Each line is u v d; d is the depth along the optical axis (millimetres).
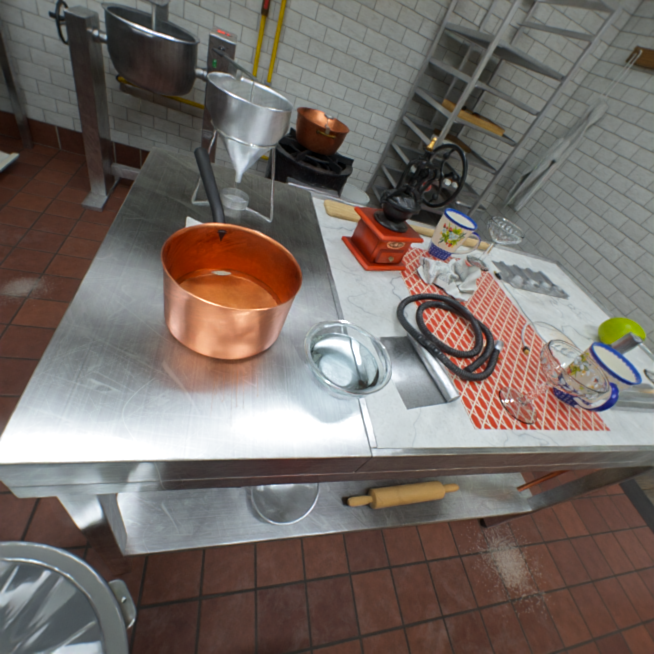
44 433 316
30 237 1605
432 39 2039
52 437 317
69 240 1678
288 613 984
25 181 1861
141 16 1614
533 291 1007
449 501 1107
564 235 2330
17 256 1505
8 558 532
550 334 856
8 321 1288
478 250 1090
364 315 637
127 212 582
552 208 2438
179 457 343
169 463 342
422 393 546
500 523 1327
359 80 2142
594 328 982
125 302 451
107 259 492
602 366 585
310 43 1966
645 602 1416
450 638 1083
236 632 918
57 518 950
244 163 648
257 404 415
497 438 537
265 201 786
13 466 296
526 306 922
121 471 339
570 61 2242
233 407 402
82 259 1624
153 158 741
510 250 1190
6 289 1377
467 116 1858
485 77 2236
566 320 951
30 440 309
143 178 673
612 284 2018
